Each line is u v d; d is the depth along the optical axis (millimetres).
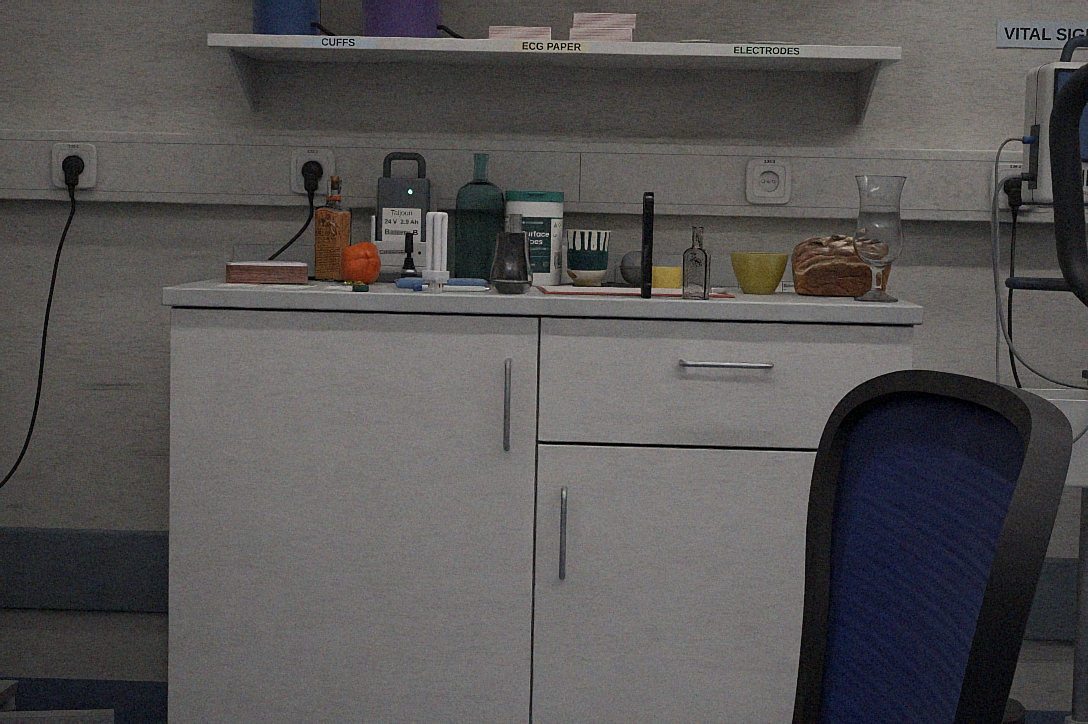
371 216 3327
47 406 3553
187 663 3009
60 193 3456
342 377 2961
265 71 3485
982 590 997
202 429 2977
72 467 3561
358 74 3478
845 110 3449
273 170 3437
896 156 3390
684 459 2950
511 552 2974
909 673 1107
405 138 3424
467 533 2974
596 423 2951
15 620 3590
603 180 3415
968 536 1057
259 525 2986
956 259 3463
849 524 1243
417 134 3483
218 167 3441
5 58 3502
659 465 2953
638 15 3449
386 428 2965
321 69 3480
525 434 2957
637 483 2956
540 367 2948
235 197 3444
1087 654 3096
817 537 1262
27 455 3563
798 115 3453
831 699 1218
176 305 2951
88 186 3441
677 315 2920
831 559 1257
